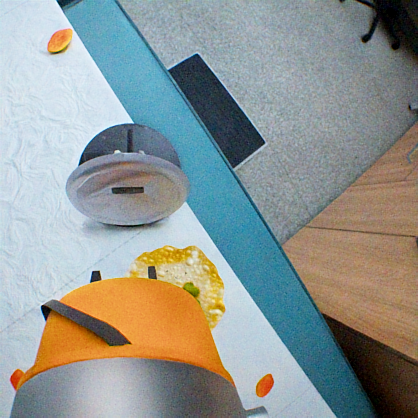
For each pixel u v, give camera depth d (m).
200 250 0.358
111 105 0.342
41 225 0.317
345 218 0.926
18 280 0.307
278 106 1.186
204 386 0.064
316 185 1.231
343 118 1.285
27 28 0.307
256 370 0.391
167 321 0.095
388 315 0.454
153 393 0.055
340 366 0.436
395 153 1.135
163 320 0.095
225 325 0.379
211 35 1.110
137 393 0.054
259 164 1.157
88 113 0.334
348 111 1.296
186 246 0.366
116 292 0.103
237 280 0.384
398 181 0.897
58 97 0.323
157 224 0.356
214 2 1.116
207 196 0.374
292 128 1.203
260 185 1.157
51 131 0.321
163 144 0.350
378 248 0.657
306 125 1.223
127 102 0.347
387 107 1.381
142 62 0.352
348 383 0.443
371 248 0.678
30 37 0.309
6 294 0.301
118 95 0.344
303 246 0.943
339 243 0.809
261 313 0.393
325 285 0.672
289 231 1.191
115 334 0.069
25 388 0.057
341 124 1.280
